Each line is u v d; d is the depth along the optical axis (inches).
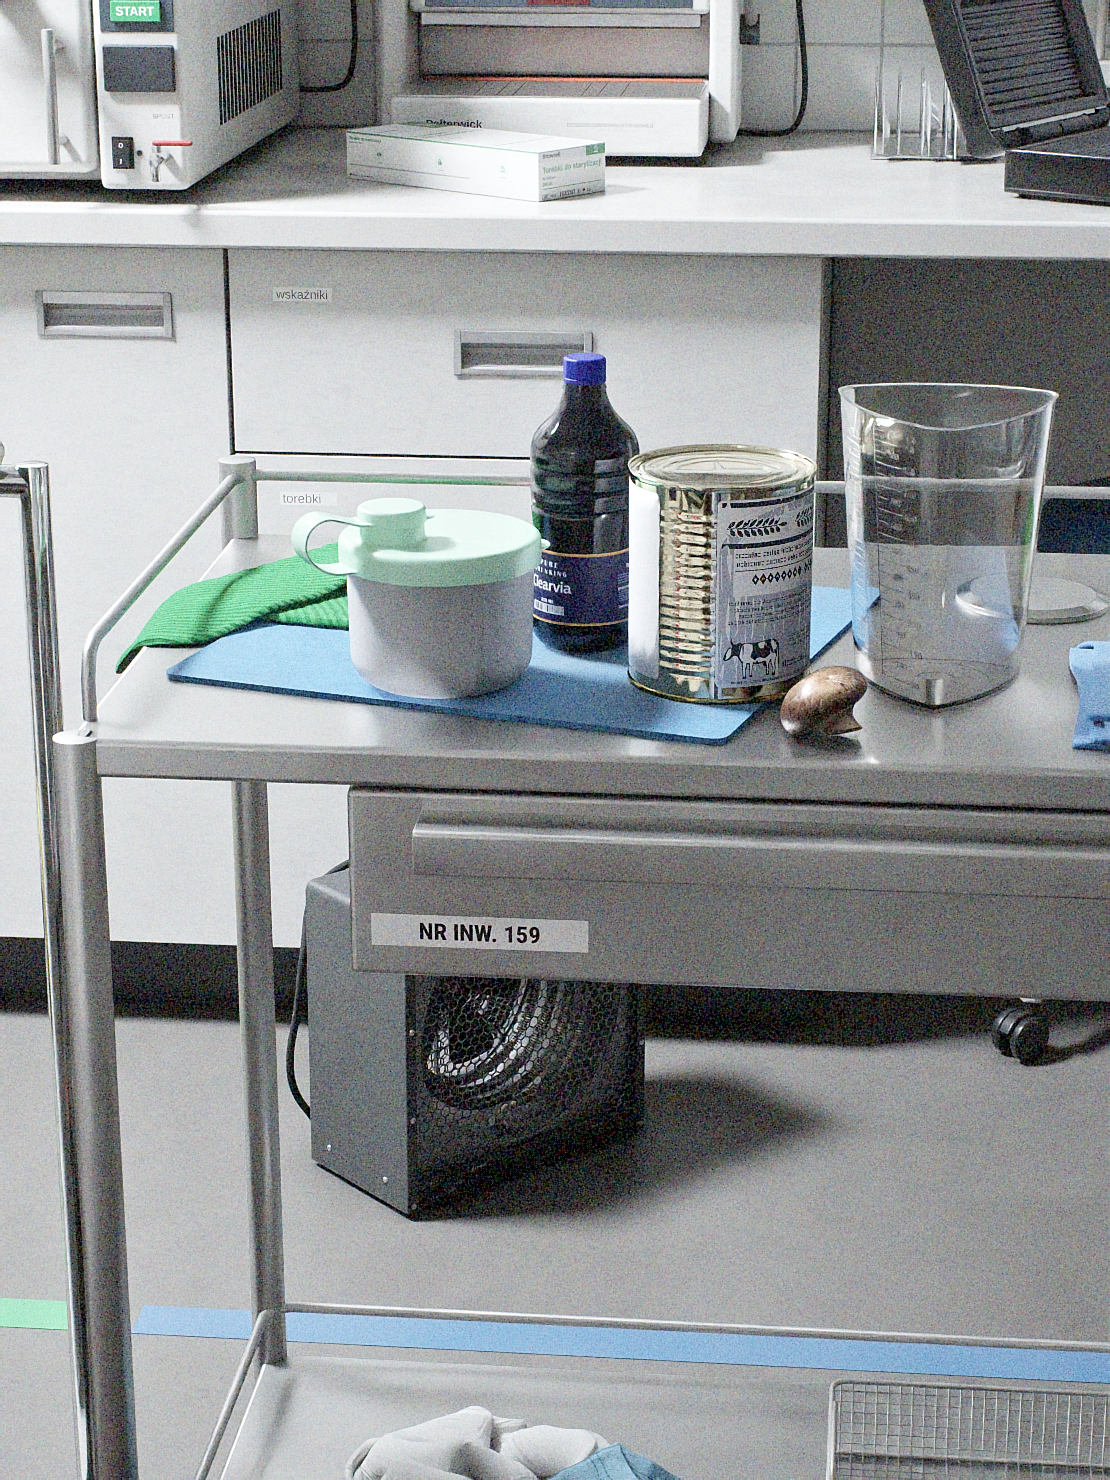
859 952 61.94
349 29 140.87
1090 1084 124.68
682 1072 125.91
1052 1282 108.77
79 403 121.74
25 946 132.75
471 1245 111.56
